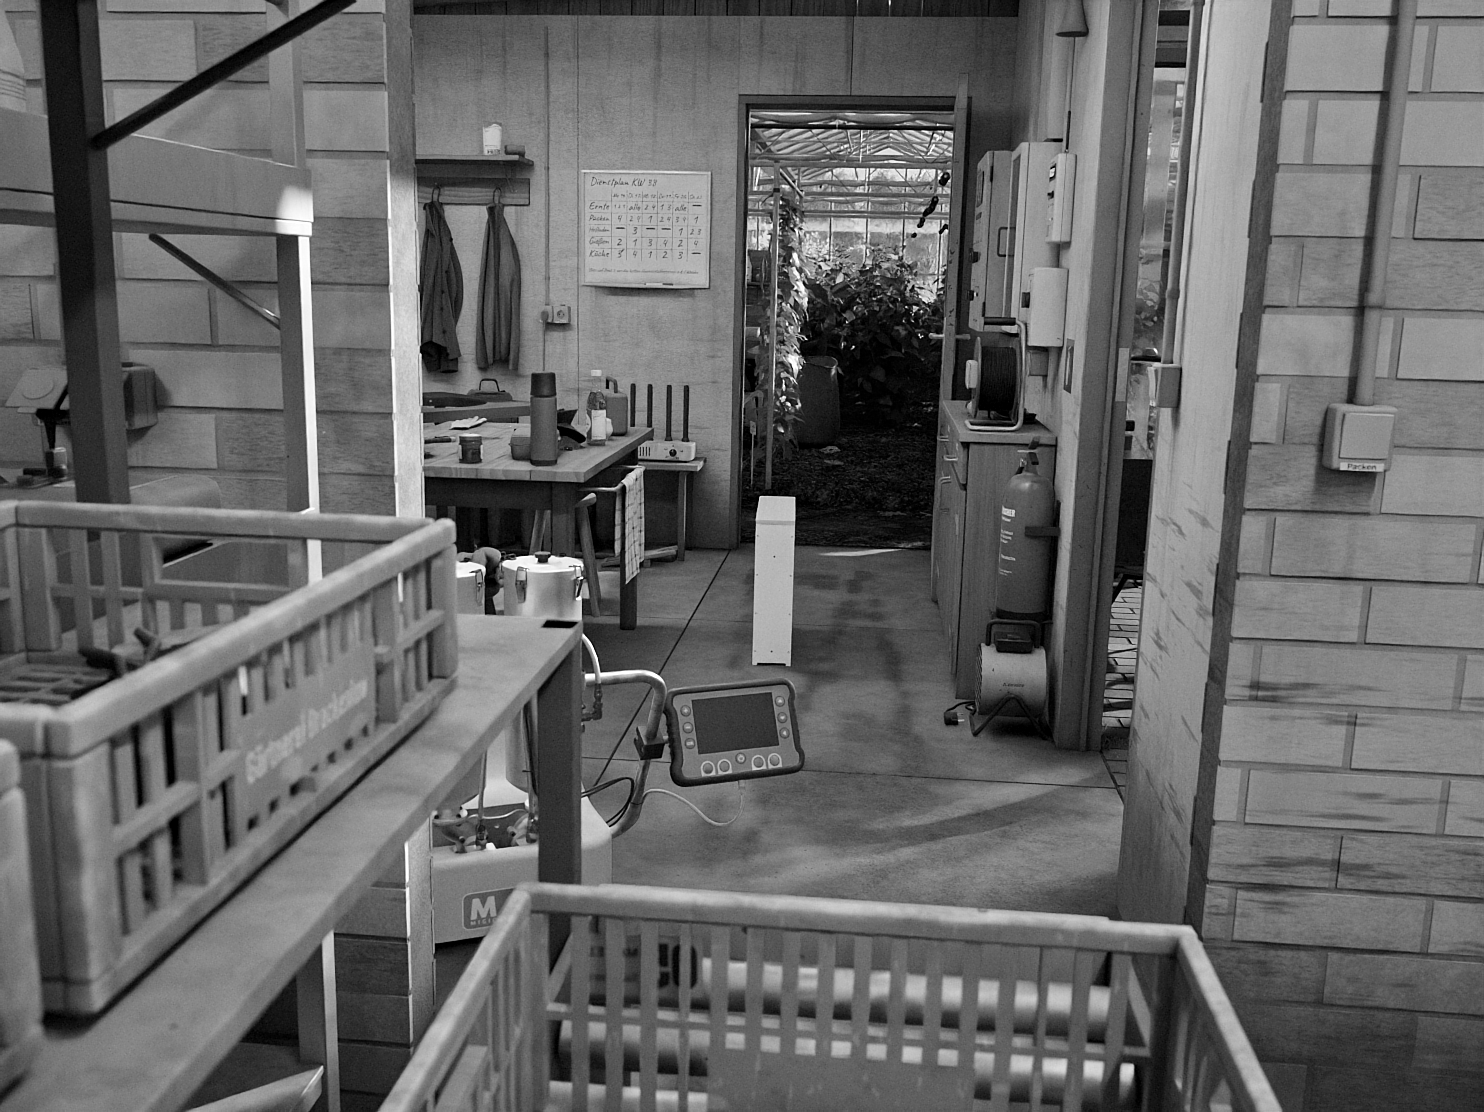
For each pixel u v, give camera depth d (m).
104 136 1.031
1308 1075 1.851
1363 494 1.690
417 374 1.891
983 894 2.907
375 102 1.724
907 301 11.945
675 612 5.316
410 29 1.805
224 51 1.731
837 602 5.546
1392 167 1.585
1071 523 3.743
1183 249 2.492
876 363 11.383
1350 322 1.654
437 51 6.287
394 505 1.826
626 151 6.286
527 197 6.352
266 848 0.605
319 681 0.671
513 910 0.785
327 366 1.797
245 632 0.577
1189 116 2.398
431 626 0.815
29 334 1.832
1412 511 1.689
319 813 0.689
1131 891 2.713
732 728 2.765
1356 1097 1.848
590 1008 0.832
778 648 4.590
